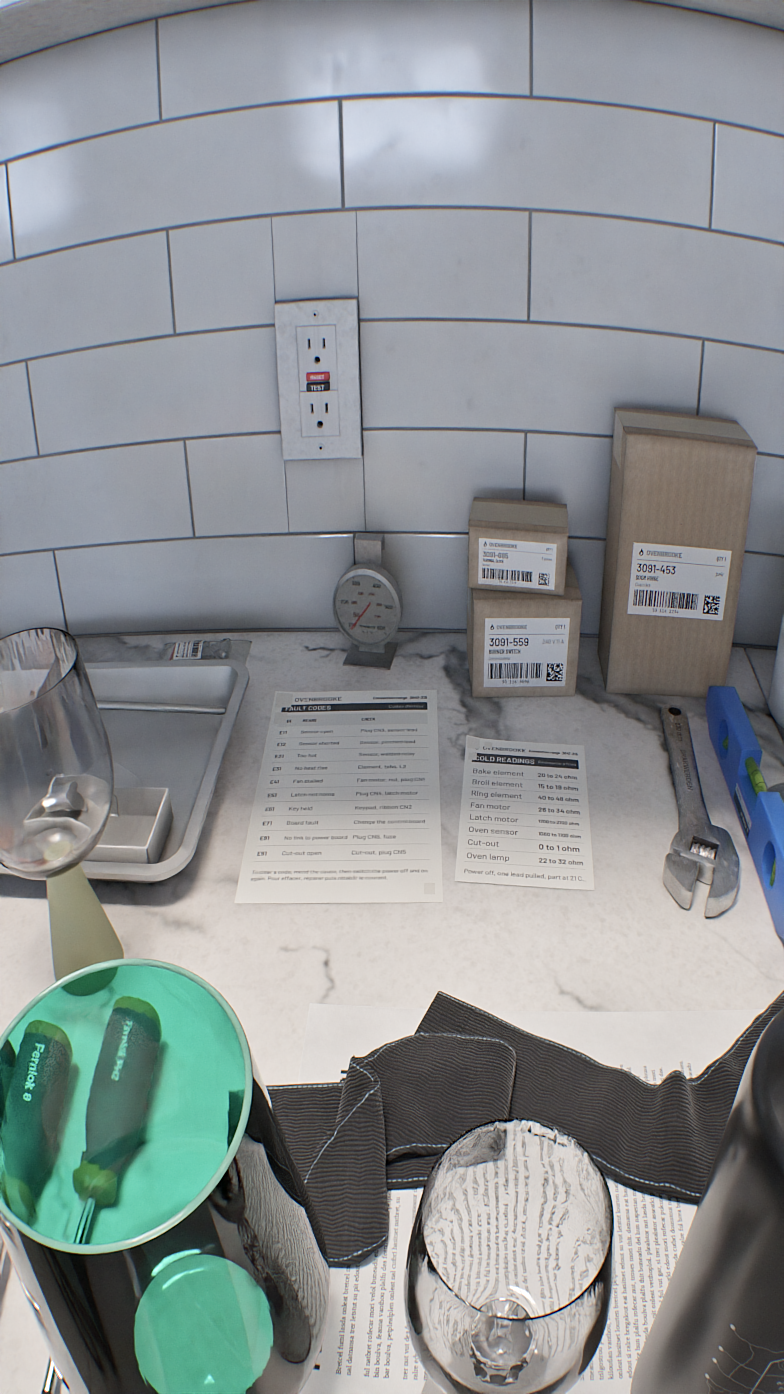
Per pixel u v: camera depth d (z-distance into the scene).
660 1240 0.397
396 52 0.542
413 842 0.604
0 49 0.472
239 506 0.748
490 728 0.697
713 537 0.651
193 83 0.554
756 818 0.576
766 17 0.465
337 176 0.597
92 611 0.806
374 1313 0.378
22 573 0.786
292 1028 0.496
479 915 0.556
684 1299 0.269
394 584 0.732
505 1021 0.494
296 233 0.622
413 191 0.602
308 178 0.598
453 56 0.541
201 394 0.695
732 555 0.657
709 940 0.535
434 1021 0.494
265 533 0.762
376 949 0.538
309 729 0.698
